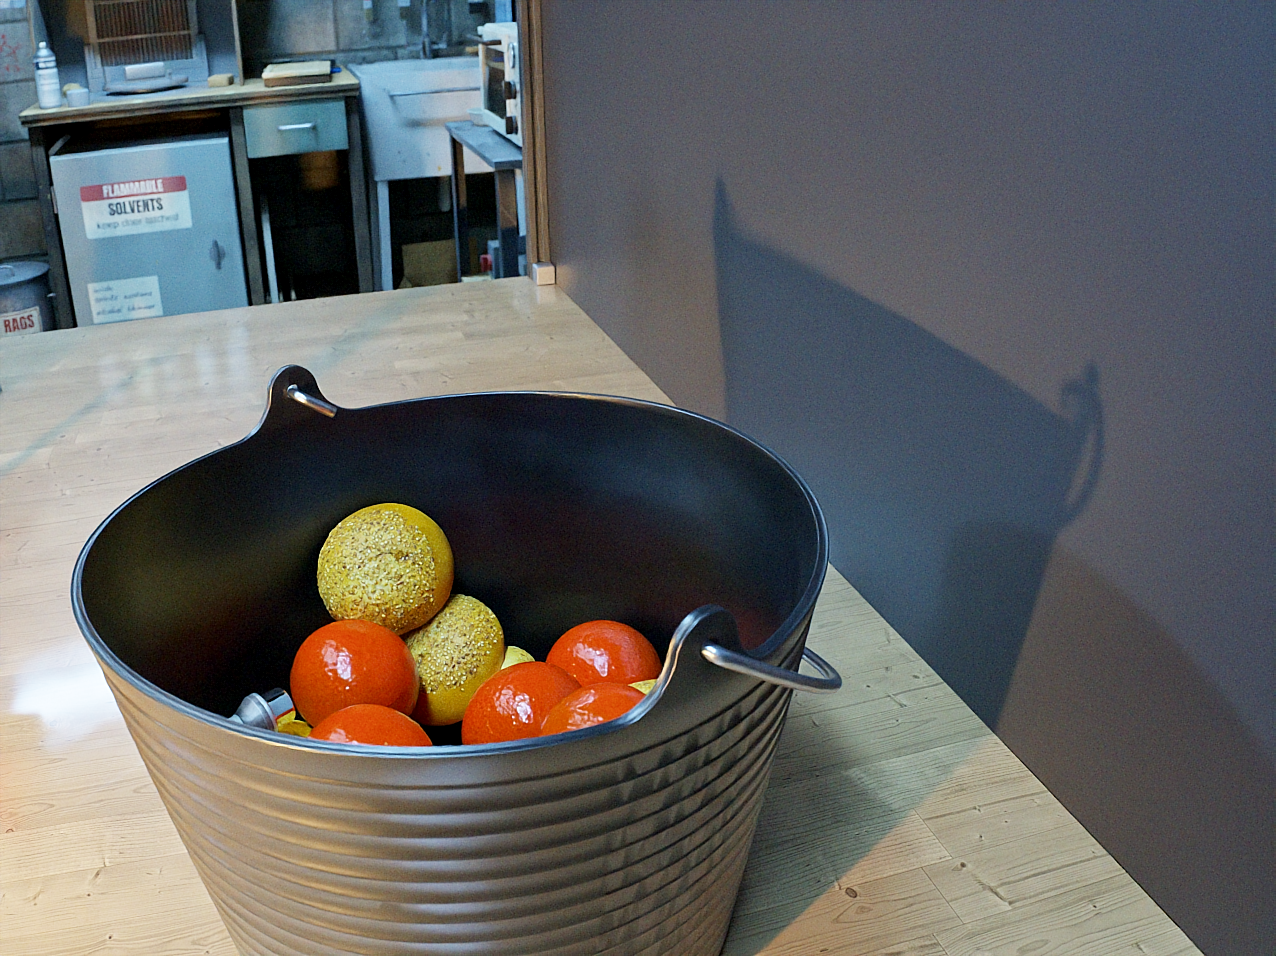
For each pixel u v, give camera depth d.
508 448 0.685
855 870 0.635
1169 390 0.547
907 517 0.818
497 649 0.657
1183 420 0.541
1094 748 0.640
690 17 1.076
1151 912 0.594
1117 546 0.601
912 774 0.709
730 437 0.610
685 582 0.650
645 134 1.251
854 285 0.846
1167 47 0.511
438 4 4.096
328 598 0.639
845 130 0.824
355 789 0.388
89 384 1.389
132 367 1.442
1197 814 0.561
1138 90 0.535
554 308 1.622
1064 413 0.631
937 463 0.769
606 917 0.450
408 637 0.662
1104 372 0.593
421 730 0.547
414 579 0.639
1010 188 0.648
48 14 3.542
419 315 1.608
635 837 0.431
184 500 0.594
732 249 1.061
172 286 3.524
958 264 0.711
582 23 1.422
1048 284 0.628
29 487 1.118
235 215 3.502
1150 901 0.601
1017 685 0.710
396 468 0.680
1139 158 0.542
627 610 0.682
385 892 0.418
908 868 0.635
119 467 1.157
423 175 3.819
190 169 3.410
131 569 0.547
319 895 0.428
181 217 3.455
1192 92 0.501
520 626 0.709
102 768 0.722
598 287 1.516
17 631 0.873
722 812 0.467
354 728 0.527
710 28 1.034
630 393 1.314
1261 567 0.503
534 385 1.344
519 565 0.700
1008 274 0.662
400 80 3.663
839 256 0.862
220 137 3.450
